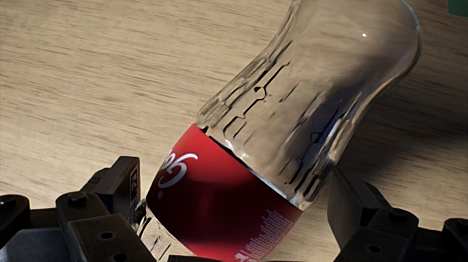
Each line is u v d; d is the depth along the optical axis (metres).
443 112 0.211
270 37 0.224
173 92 0.221
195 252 0.126
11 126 0.221
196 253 0.126
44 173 0.215
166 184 0.133
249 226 0.125
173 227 0.127
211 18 0.228
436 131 0.209
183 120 0.217
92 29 0.231
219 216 0.124
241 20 0.227
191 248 0.126
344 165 0.208
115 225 0.086
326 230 0.202
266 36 0.225
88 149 0.216
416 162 0.206
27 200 0.105
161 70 0.224
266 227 0.127
